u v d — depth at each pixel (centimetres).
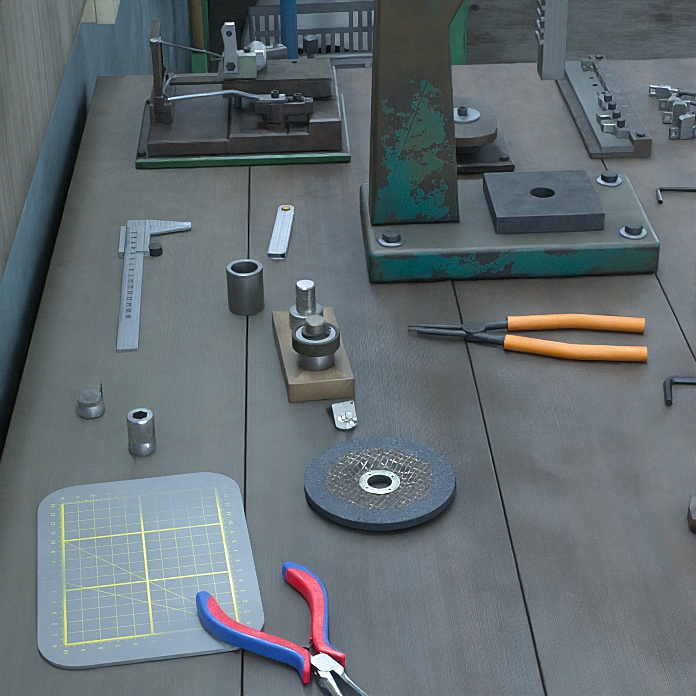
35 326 124.8
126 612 93.9
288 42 230.3
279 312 122.9
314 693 88.1
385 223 132.7
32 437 111.0
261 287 125.5
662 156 151.9
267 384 116.7
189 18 316.6
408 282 130.3
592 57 170.6
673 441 109.4
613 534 100.3
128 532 100.7
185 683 89.0
